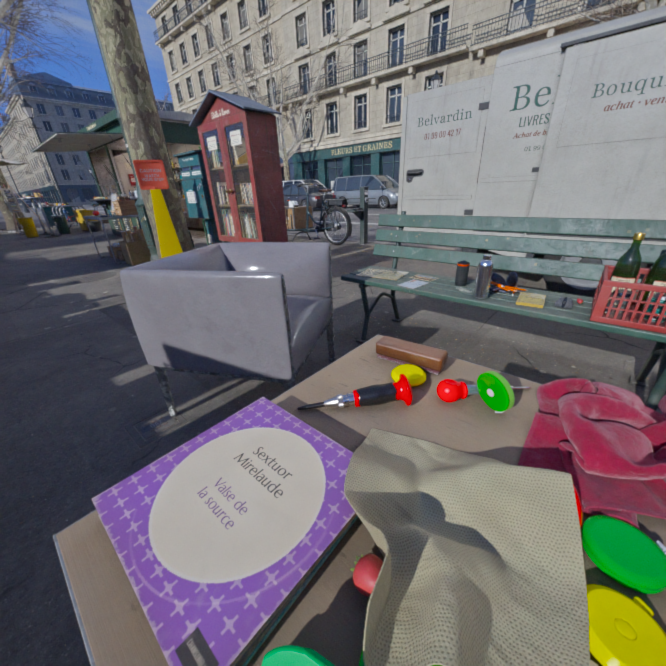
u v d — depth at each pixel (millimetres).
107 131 6672
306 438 319
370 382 446
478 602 192
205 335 1198
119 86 3252
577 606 194
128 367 1946
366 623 162
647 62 1904
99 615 209
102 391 1714
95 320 2723
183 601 195
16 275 4529
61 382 1816
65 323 2684
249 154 2525
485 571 209
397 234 2116
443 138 2941
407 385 377
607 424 302
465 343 2064
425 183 3199
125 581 227
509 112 2462
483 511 250
